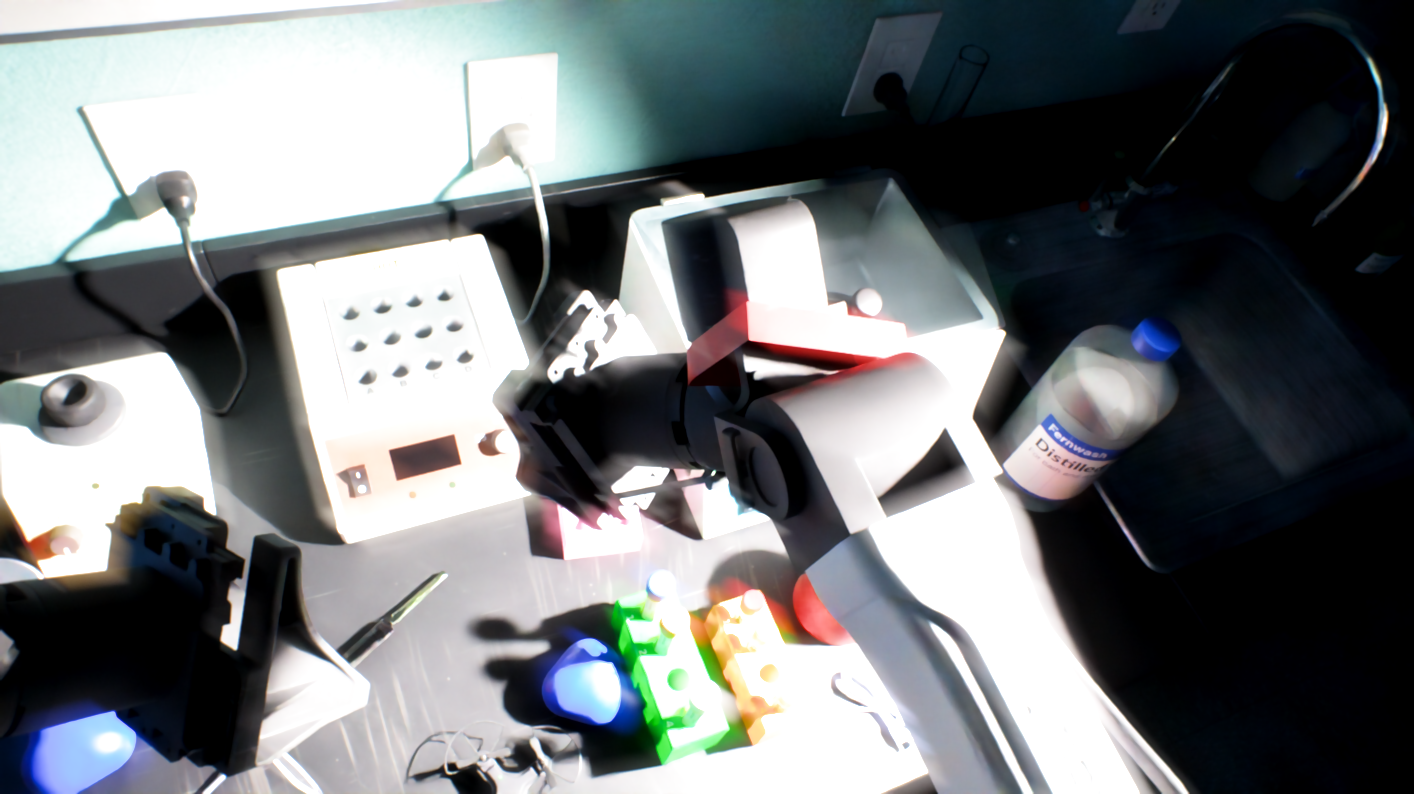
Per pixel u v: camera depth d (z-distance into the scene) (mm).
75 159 725
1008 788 291
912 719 329
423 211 895
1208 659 1903
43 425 695
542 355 443
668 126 943
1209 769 1777
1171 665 876
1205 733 1815
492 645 777
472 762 700
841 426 326
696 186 1010
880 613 318
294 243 860
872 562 310
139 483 705
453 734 734
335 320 815
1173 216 1222
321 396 774
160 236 817
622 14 807
